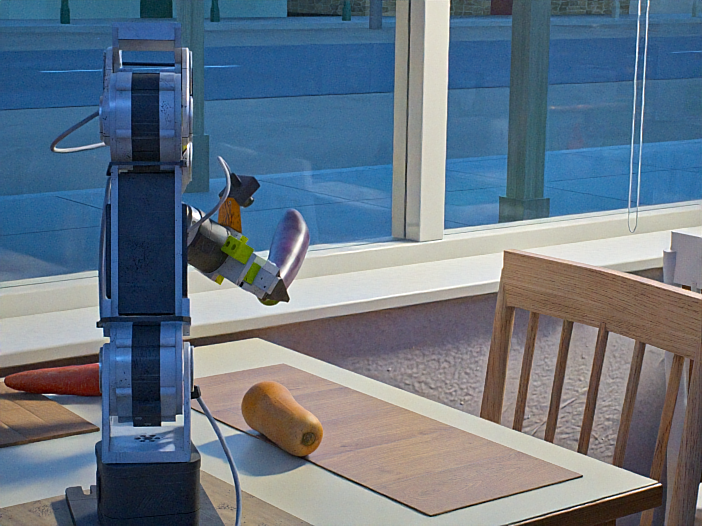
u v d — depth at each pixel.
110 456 1.330
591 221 2.811
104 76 1.409
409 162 2.563
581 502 1.503
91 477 1.553
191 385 1.361
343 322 2.286
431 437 1.695
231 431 1.714
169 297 1.374
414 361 2.384
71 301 2.185
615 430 2.696
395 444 1.668
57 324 2.090
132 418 1.348
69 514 1.422
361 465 1.596
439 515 1.461
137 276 1.373
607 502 1.518
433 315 2.393
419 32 2.507
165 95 1.361
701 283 2.240
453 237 2.621
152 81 1.370
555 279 2.038
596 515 1.511
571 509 1.490
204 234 1.708
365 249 2.498
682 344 1.847
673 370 1.870
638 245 2.760
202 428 1.723
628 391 1.929
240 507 1.341
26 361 1.958
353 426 1.731
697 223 2.985
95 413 1.774
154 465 1.331
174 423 1.740
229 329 2.139
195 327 2.105
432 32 2.509
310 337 2.253
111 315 1.365
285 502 1.490
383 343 2.340
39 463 1.594
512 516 1.461
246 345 2.102
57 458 1.611
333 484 1.544
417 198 2.556
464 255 2.629
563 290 2.029
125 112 1.354
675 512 1.836
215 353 2.056
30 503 1.449
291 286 2.361
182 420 1.752
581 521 1.499
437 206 2.576
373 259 2.508
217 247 1.723
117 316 1.346
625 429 1.932
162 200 1.383
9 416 1.743
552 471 1.587
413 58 2.526
